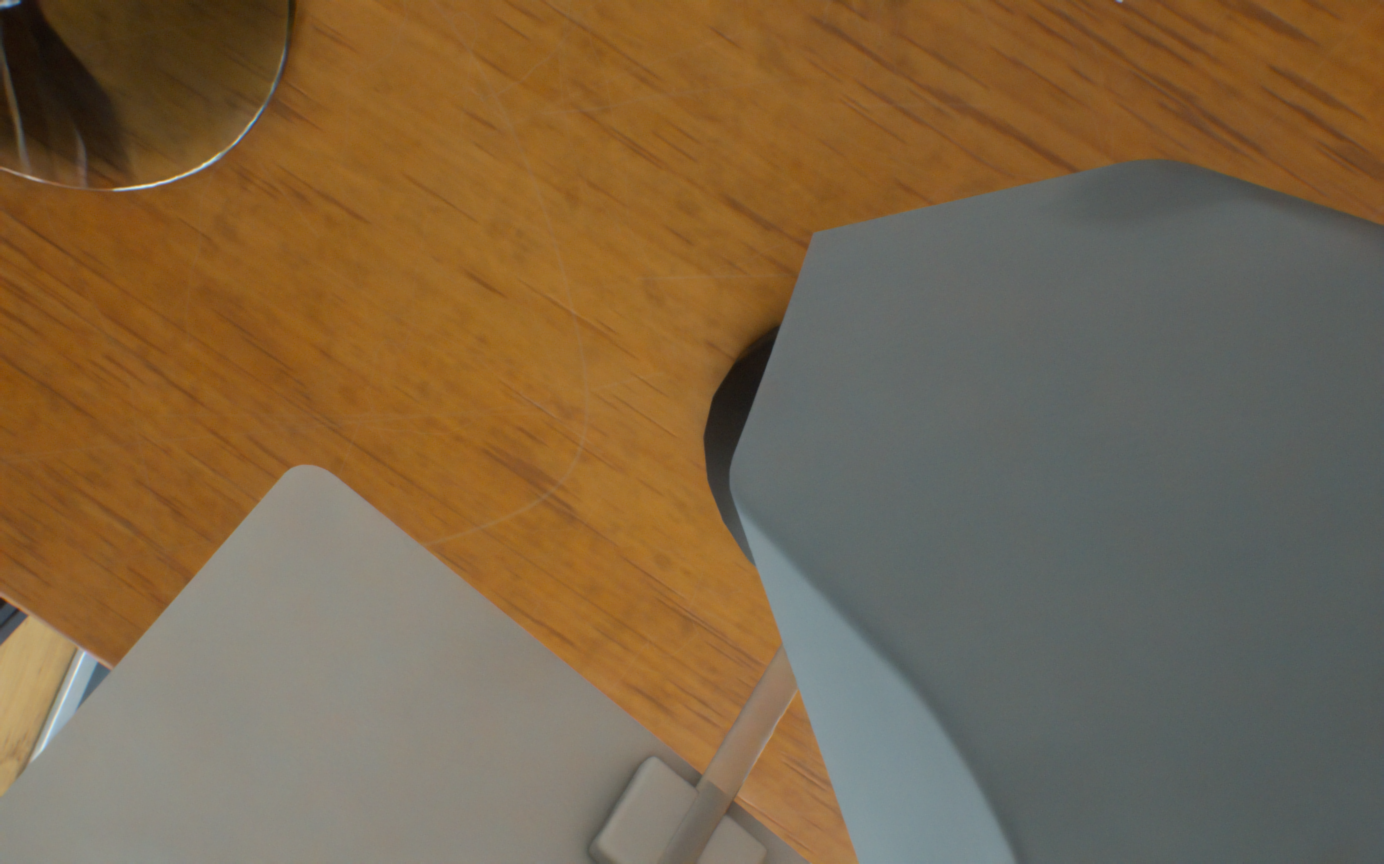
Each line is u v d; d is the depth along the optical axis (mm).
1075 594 58
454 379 347
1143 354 72
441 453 356
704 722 365
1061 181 91
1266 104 279
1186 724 52
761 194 311
